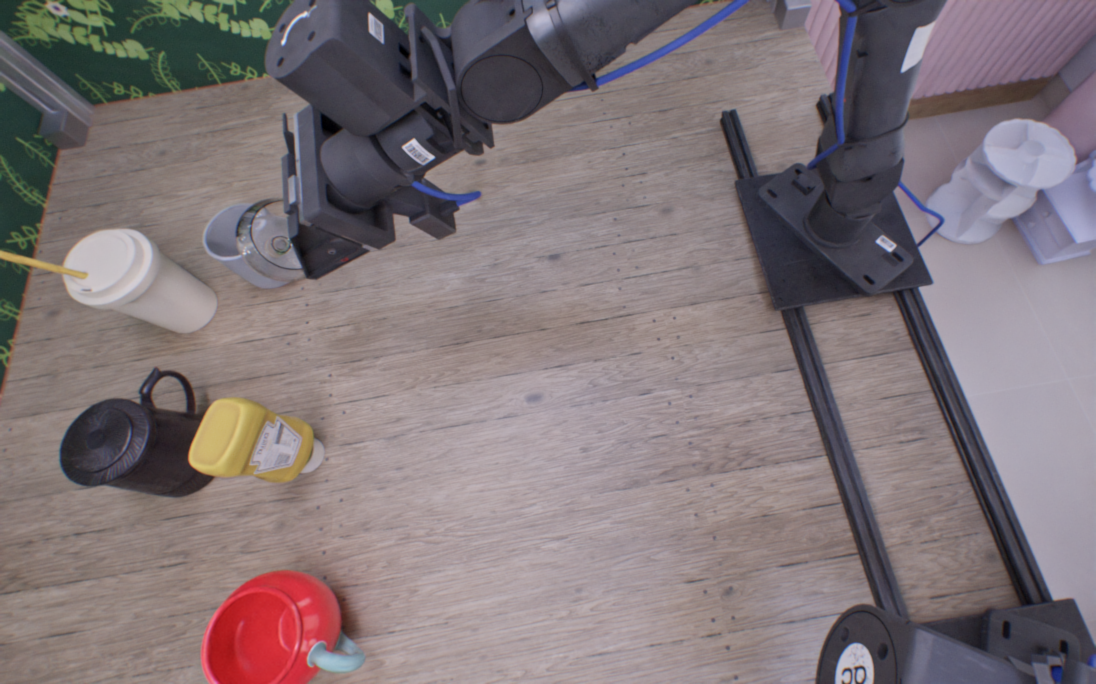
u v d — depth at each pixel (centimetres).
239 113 78.4
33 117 74.4
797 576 52.8
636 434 58.6
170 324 62.9
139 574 56.4
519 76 33.2
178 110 79.3
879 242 61.1
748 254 65.6
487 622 52.9
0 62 68.1
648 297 64.3
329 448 60.0
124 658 53.6
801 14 75.8
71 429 50.8
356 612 53.9
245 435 46.8
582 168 71.5
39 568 57.2
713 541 54.3
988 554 52.5
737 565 53.4
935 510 54.2
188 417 57.3
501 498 57.0
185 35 72.5
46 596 56.1
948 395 56.1
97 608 55.4
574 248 67.2
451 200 47.4
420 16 33.8
